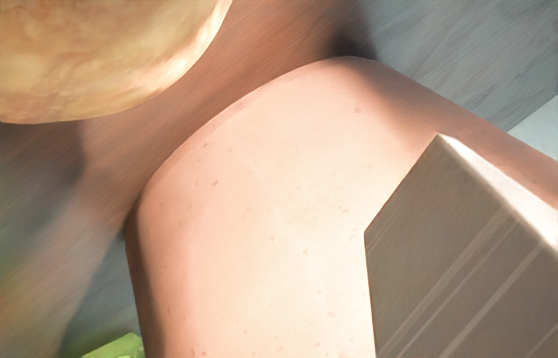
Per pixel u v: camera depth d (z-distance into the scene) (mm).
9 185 256
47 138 249
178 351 275
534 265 68
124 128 267
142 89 149
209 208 277
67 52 133
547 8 370
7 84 136
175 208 284
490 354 69
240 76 280
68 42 132
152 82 149
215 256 271
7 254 284
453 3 321
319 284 252
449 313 74
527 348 66
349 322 246
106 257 322
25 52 132
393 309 80
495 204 73
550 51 408
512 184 76
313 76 291
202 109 282
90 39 133
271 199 269
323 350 246
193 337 270
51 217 282
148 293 291
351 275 251
